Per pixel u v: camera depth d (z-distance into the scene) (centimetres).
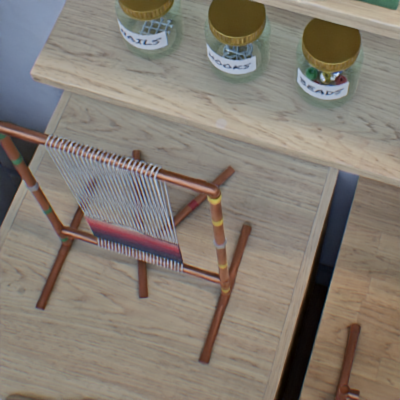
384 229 167.1
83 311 159.6
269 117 112.8
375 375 154.5
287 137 111.5
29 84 187.6
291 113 113.1
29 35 166.6
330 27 106.4
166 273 163.0
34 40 167.9
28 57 175.6
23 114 204.5
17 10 159.1
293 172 172.6
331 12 81.4
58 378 154.1
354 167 109.7
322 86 107.6
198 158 173.9
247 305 160.2
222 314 158.3
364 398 152.7
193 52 117.3
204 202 169.6
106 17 119.9
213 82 115.2
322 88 108.1
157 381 153.9
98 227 148.4
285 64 116.5
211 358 155.8
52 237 166.2
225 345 156.8
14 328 158.1
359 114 113.0
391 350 156.5
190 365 155.2
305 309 212.9
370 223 167.7
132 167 116.4
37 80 117.0
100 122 177.6
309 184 171.4
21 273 162.9
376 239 166.2
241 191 170.7
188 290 161.5
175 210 168.8
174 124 177.4
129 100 113.9
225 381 153.9
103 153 117.3
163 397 152.6
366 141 111.3
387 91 114.6
